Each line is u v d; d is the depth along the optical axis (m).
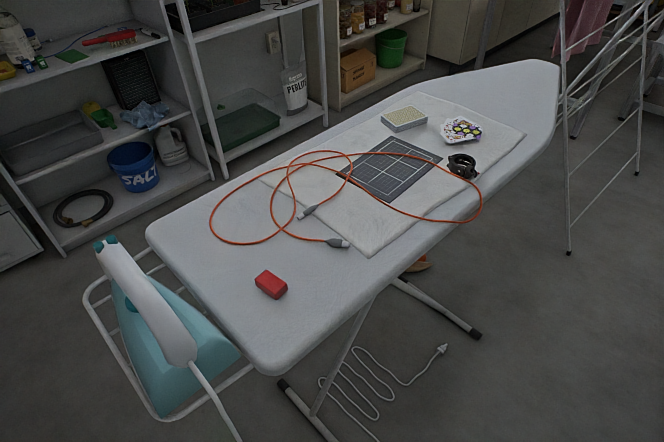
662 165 2.221
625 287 1.662
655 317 1.560
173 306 0.535
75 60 1.565
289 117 2.470
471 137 0.875
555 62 3.175
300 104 2.457
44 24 1.685
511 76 1.098
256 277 0.616
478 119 0.945
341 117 2.685
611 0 1.635
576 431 1.282
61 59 1.578
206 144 2.288
